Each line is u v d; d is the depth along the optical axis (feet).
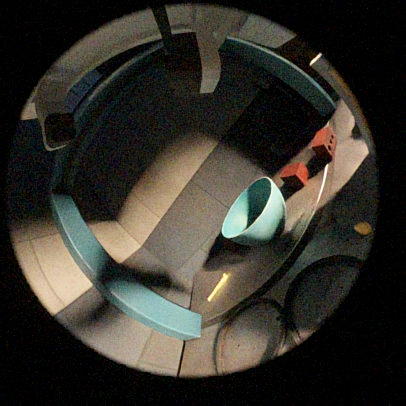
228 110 1.478
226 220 1.011
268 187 0.798
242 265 0.782
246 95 1.448
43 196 0.530
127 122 1.664
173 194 1.522
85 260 0.425
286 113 1.351
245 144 1.440
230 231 0.915
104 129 1.737
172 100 1.584
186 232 1.489
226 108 1.482
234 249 1.045
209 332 0.324
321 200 0.396
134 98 1.688
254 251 0.789
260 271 0.558
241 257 0.885
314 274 0.192
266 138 1.404
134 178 1.594
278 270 0.433
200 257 1.457
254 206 1.007
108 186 1.652
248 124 1.440
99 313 0.270
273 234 0.534
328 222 0.275
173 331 0.325
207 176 1.484
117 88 0.548
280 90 1.200
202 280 1.101
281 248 0.540
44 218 0.430
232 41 0.377
